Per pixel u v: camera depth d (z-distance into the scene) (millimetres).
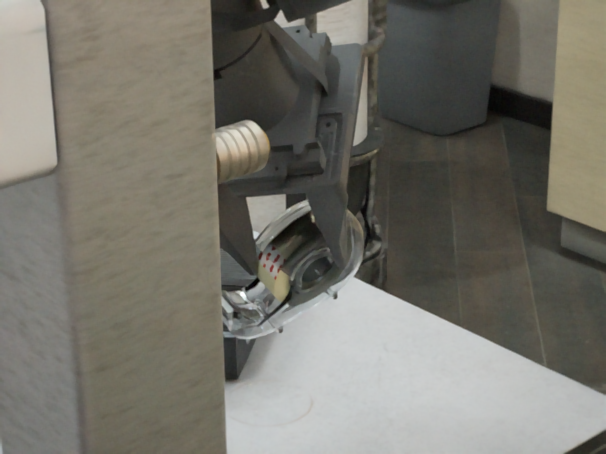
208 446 598
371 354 1063
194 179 550
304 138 740
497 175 3542
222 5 682
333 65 794
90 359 542
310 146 741
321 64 772
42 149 502
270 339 1086
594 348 2728
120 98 515
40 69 491
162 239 548
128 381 558
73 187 513
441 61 3706
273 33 726
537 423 973
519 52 3862
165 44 521
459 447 947
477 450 943
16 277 557
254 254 832
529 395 1007
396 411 989
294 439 958
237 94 725
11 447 604
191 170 547
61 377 551
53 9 486
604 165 2921
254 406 997
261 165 608
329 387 1020
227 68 710
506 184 3487
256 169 608
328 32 2672
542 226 3254
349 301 1143
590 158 2944
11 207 544
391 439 956
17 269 554
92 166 516
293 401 1003
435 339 1084
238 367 1025
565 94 2947
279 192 752
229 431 968
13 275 558
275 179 743
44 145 502
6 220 550
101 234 528
